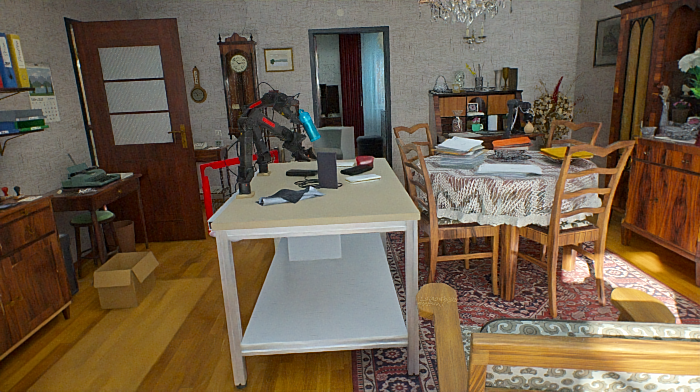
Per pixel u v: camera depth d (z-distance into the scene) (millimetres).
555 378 958
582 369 890
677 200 2907
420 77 5233
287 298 2404
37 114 2802
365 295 2396
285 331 2077
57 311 2630
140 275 2885
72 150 3628
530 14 5101
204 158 4998
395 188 2299
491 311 2610
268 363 2223
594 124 3263
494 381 992
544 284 2919
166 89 3792
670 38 3190
